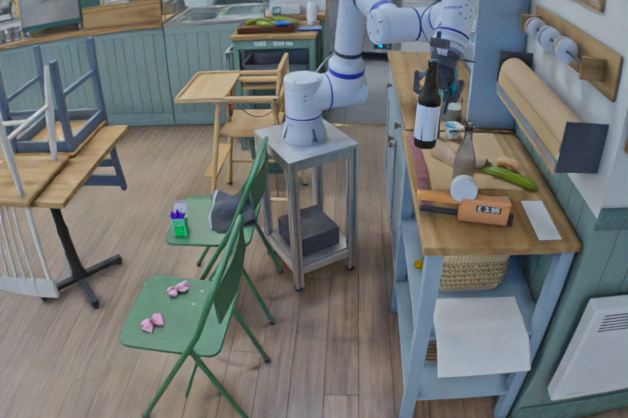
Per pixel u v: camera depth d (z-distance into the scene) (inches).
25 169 70.78
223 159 111.49
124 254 100.25
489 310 58.87
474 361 53.58
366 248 103.87
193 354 56.70
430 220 51.85
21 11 136.49
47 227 107.53
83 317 82.92
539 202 54.56
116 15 138.75
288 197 81.89
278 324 84.88
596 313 47.09
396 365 76.89
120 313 84.87
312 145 82.72
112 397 67.95
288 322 85.37
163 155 140.16
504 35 64.61
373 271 97.52
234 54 127.33
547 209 53.42
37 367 70.62
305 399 70.92
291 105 80.05
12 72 147.55
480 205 49.99
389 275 96.45
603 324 47.95
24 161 73.28
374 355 78.86
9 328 77.49
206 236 77.70
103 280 92.54
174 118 158.23
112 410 65.71
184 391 70.84
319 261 91.86
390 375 75.09
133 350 77.32
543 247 47.77
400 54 105.22
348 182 87.72
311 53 127.07
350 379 74.48
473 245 48.06
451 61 47.47
